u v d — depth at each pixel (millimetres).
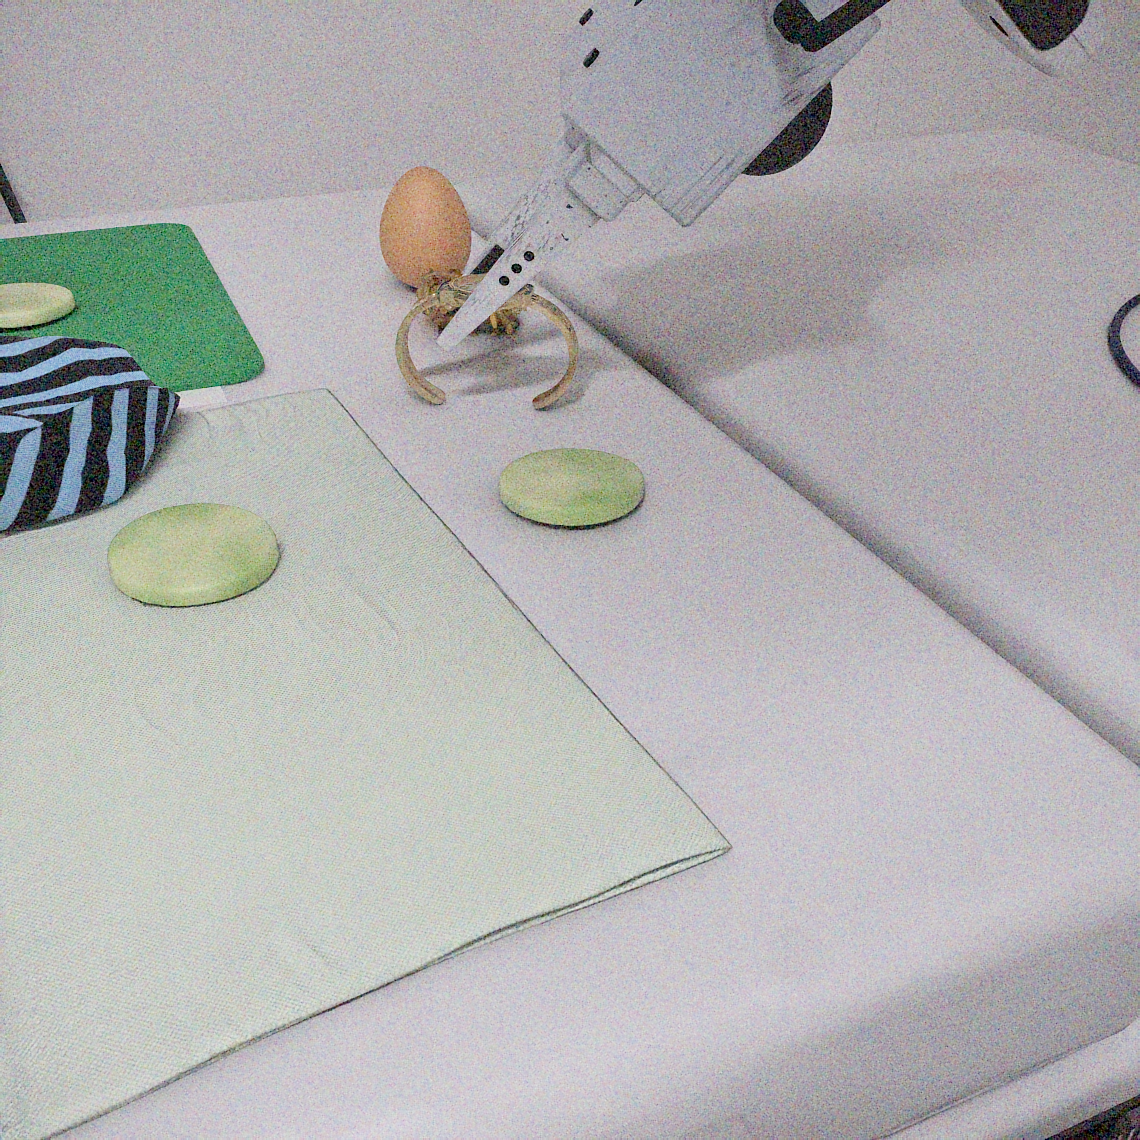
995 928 248
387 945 230
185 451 412
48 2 732
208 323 516
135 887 243
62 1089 204
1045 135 1092
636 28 342
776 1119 242
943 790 275
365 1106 207
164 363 477
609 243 633
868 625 331
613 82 350
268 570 341
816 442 433
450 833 257
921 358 500
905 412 453
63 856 249
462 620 327
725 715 297
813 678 310
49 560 350
